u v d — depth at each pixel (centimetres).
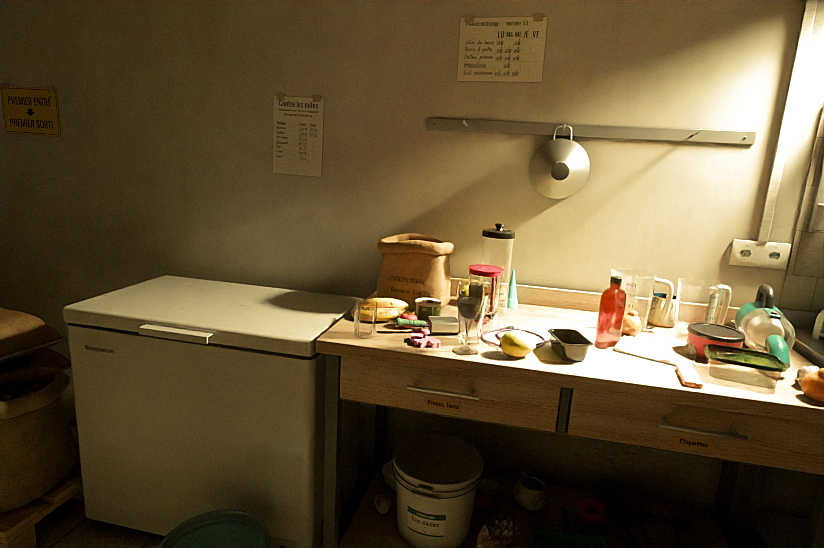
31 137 235.3
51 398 182.5
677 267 186.0
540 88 184.0
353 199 207.6
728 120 173.2
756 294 182.0
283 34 200.3
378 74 195.4
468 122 191.3
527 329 168.5
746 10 165.8
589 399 138.5
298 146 208.0
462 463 173.9
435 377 147.0
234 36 204.8
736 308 181.7
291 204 213.9
